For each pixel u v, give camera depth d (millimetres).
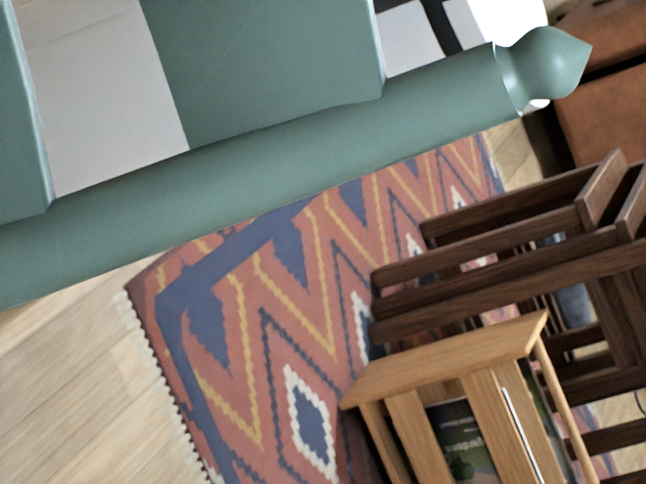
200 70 582
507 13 1799
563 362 3276
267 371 2471
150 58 1840
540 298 3253
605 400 3996
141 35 1848
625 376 2848
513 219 3215
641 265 2689
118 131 1865
